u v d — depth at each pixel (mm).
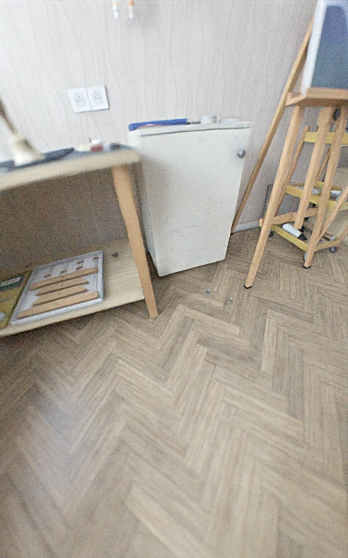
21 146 340
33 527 381
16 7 444
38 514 398
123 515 394
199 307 908
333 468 415
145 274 651
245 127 599
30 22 473
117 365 715
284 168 631
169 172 630
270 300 893
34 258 1094
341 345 670
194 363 696
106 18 514
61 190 873
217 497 406
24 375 699
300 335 729
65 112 662
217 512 385
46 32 498
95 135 753
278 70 747
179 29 578
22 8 449
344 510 356
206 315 867
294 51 706
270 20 614
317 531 340
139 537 364
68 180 851
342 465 416
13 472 465
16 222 906
